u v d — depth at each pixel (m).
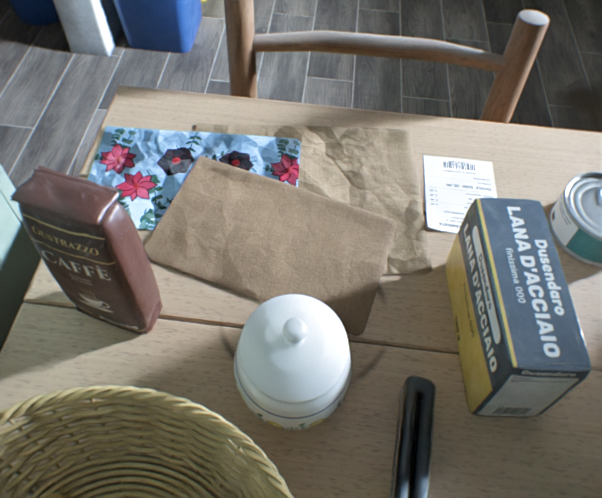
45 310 0.478
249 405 0.390
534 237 0.419
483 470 0.411
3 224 0.523
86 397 0.362
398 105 1.789
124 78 1.829
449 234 0.538
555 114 1.784
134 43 1.897
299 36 0.629
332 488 0.401
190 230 0.527
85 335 0.465
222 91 1.805
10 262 0.541
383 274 0.509
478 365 0.415
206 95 0.646
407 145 0.603
